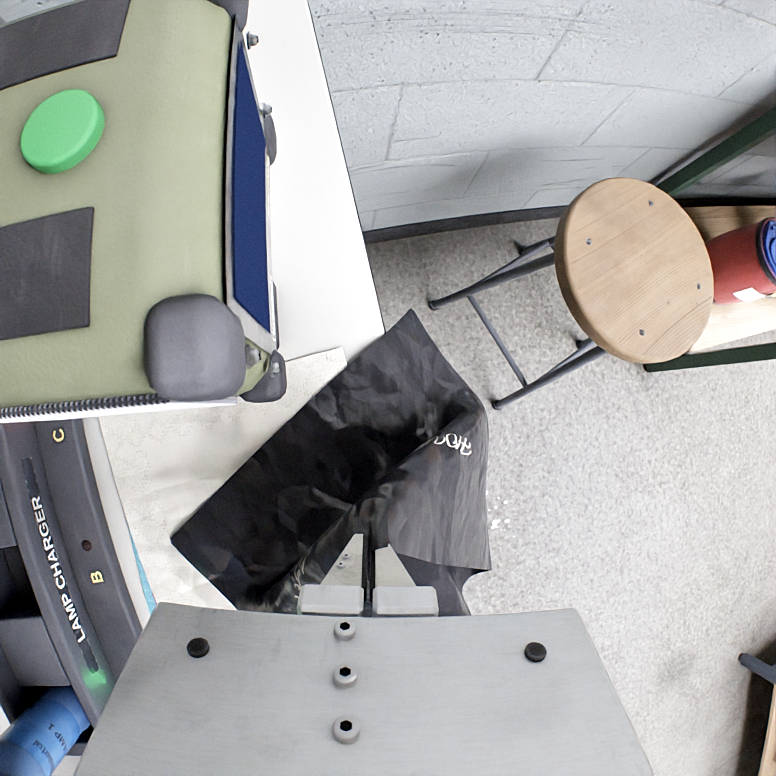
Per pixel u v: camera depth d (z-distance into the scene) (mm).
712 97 636
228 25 86
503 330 1255
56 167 69
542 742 78
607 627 1283
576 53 511
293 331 294
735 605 1366
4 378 72
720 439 1359
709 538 1346
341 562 150
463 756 76
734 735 1377
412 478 213
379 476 294
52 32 69
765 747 1189
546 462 1263
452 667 100
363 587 146
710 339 1135
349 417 291
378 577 143
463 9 411
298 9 300
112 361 75
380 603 126
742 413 1378
